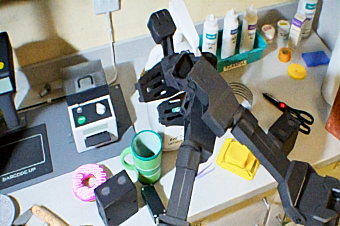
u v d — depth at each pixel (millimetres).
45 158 1131
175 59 733
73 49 1298
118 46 1349
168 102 932
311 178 765
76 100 1131
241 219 1293
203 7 1427
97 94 1152
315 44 1559
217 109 698
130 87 1332
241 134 717
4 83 907
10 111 1138
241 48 1451
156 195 1069
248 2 1504
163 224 704
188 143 752
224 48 1406
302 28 1469
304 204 730
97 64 1207
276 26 1601
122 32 1343
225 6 1468
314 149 1252
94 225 1037
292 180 732
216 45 1370
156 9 1345
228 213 1225
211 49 1363
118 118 1239
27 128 1186
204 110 729
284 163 744
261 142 730
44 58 1269
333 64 1290
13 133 1171
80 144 1132
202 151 774
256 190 1156
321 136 1286
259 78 1414
